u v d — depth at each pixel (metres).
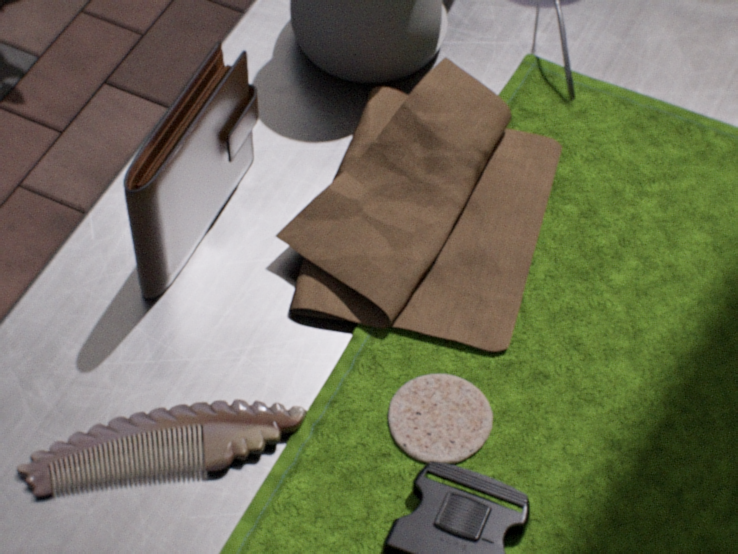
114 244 0.880
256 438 0.795
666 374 0.828
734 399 0.819
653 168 0.915
